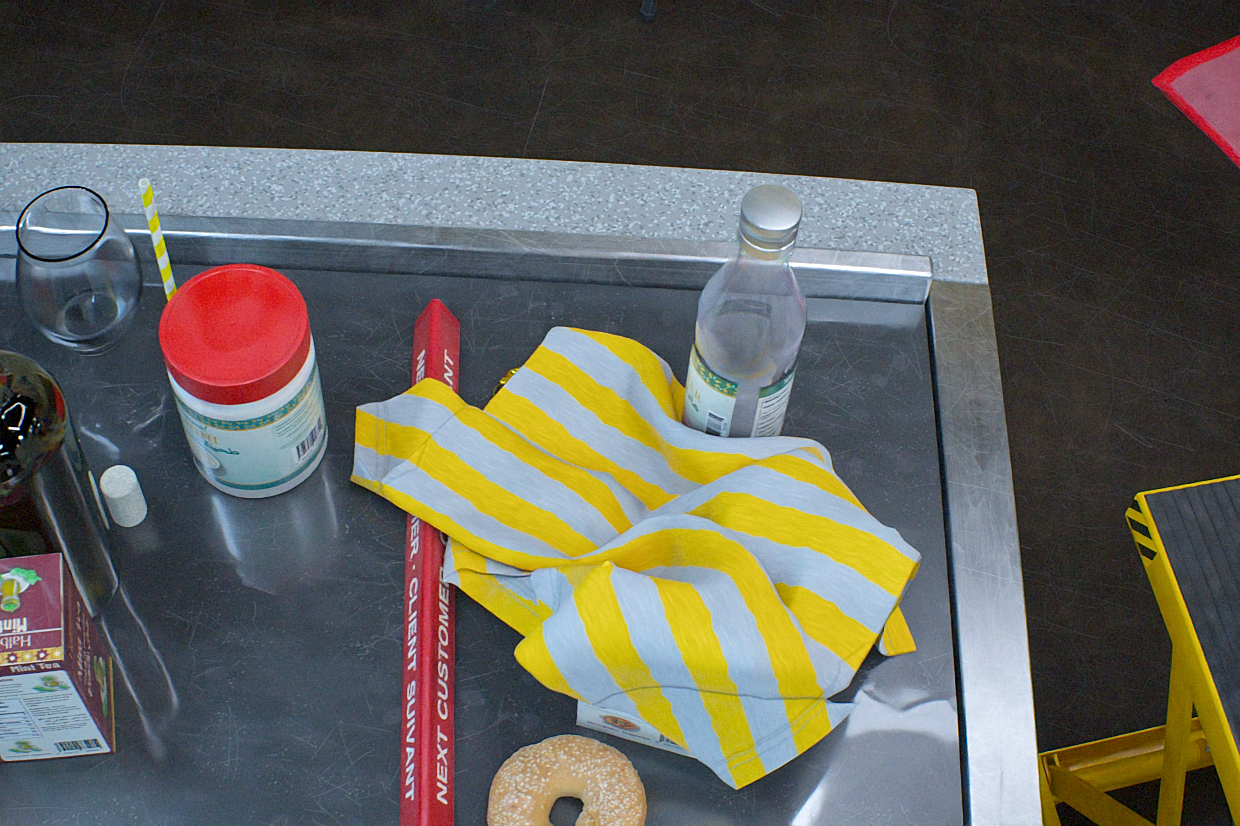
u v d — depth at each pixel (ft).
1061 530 6.724
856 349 3.656
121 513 3.252
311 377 3.196
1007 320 7.325
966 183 7.778
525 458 3.319
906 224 3.871
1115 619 6.499
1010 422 7.014
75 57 7.971
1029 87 8.188
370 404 3.487
